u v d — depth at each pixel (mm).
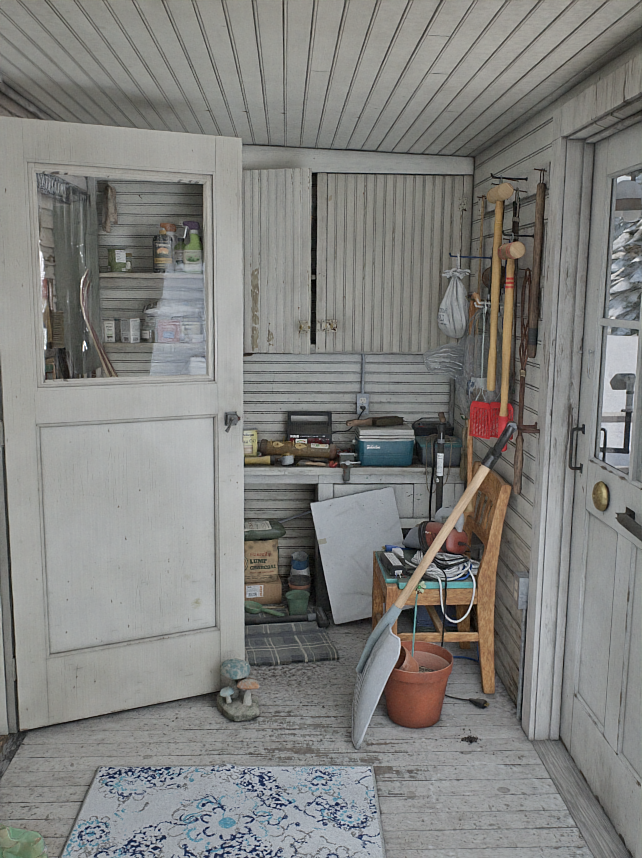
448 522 2906
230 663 3122
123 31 2196
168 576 3086
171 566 3085
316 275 3982
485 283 3273
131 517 2992
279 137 3638
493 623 3244
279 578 4258
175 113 3218
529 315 2842
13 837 2062
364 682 2895
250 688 3074
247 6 1964
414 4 1901
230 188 2954
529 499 3015
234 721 3062
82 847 2351
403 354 4329
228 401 3070
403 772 2748
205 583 3153
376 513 3957
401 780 2704
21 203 2672
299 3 1929
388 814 2527
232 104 3025
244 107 3066
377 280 3984
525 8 1892
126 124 3503
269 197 3795
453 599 3224
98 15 2079
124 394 2904
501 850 2369
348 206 3923
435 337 4041
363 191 3915
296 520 4447
